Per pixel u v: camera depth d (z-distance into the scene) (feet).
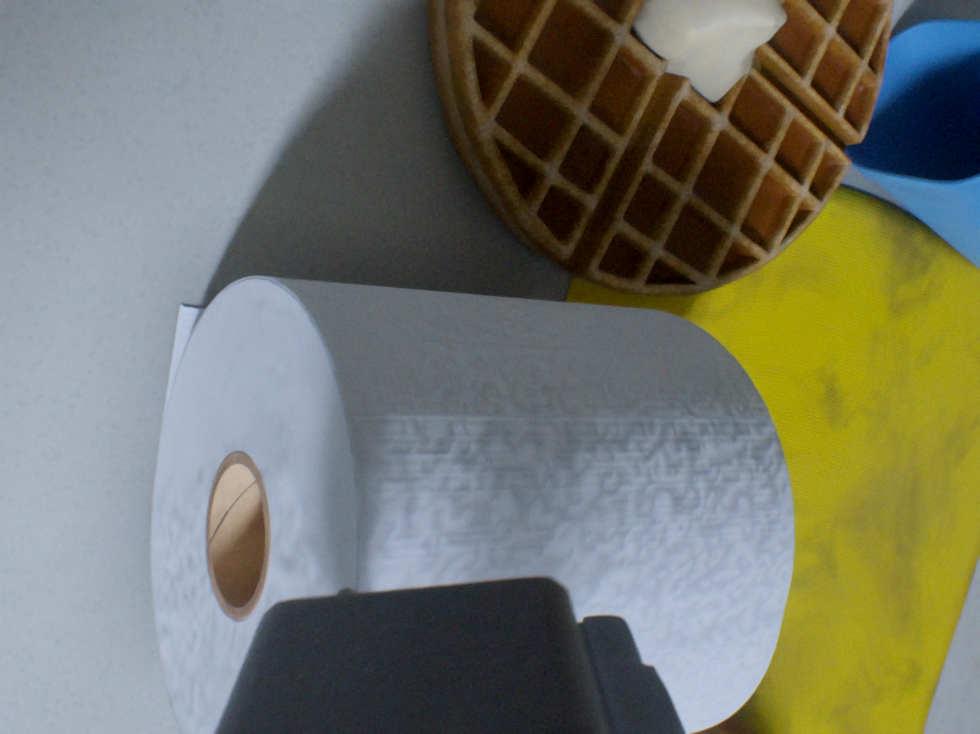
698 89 1.105
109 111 0.860
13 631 0.888
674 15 1.044
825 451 1.402
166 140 0.888
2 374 0.850
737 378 0.876
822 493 1.414
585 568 0.721
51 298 0.860
